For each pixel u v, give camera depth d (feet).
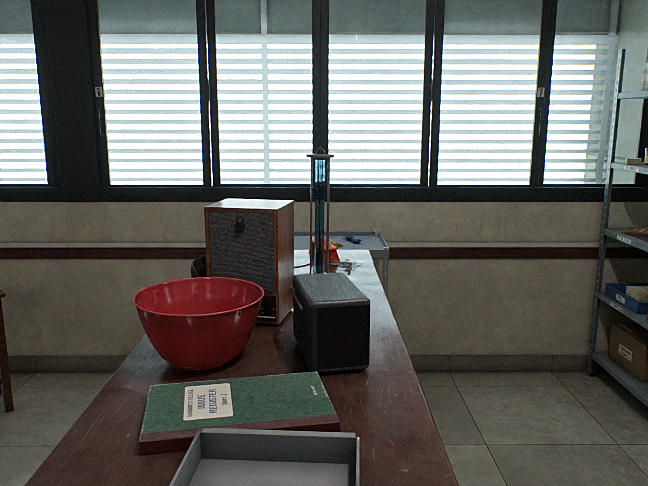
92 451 3.161
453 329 11.219
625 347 10.321
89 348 11.246
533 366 11.349
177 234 10.806
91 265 10.914
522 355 11.308
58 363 11.269
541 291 11.077
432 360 11.310
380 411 3.595
